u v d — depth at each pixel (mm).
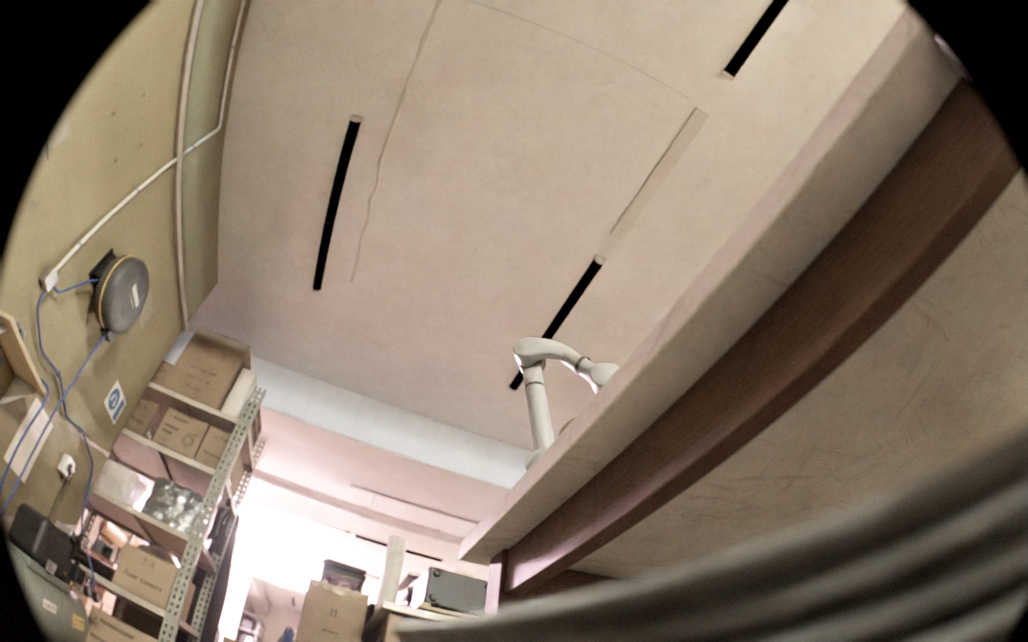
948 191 224
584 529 618
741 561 101
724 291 408
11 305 831
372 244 2559
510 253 2572
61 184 898
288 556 6843
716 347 460
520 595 797
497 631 144
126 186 1319
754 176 2066
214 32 1320
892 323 405
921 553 71
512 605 792
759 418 398
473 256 2599
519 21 1616
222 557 2362
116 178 1223
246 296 2870
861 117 260
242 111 1886
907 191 265
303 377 3425
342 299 2873
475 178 2239
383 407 3600
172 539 2039
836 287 333
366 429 3424
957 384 457
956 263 333
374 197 2330
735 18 1471
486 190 2288
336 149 2108
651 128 1963
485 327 2990
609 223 2384
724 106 1818
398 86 1863
